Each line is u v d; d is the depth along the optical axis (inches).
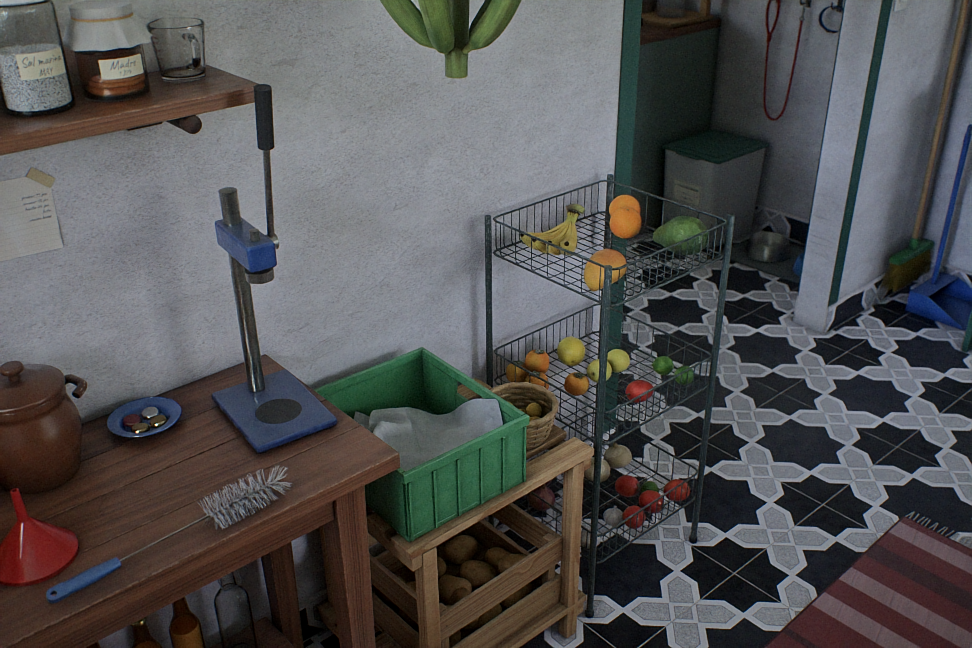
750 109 167.13
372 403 81.31
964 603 91.53
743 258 162.29
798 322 141.79
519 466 75.04
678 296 150.22
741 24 163.06
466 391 88.21
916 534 100.26
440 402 82.72
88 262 62.45
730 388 126.28
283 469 61.16
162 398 67.46
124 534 55.81
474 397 87.67
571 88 86.58
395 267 80.19
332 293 76.73
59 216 60.15
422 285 82.98
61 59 51.88
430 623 73.63
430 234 81.49
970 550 98.02
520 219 88.23
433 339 86.24
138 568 53.28
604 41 87.26
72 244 61.33
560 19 82.66
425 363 82.67
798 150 162.52
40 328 61.89
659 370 91.03
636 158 163.80
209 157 65.49
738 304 147.57
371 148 74.23
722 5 164.69
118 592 51.79
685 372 89.32
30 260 59.92
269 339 74.23
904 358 132.61
